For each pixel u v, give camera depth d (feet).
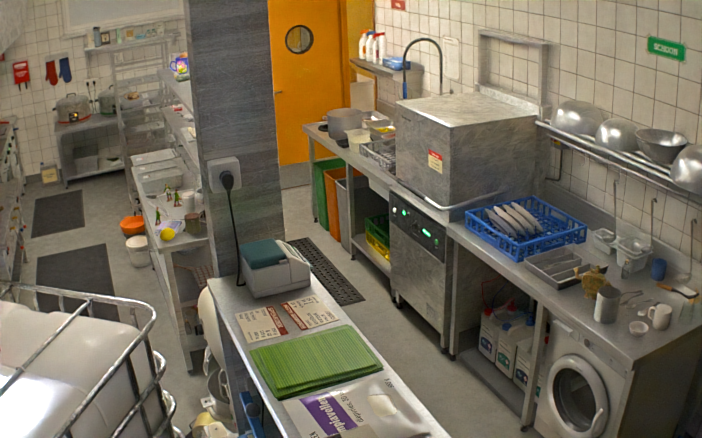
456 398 11.859
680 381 8.946
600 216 11.150
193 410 11.804
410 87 16.497
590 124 10.139
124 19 23.911
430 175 12.316
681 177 7.914
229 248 6.244
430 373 12.641
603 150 9.460
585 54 10.700
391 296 15.482
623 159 9.070
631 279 9.729
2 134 20.369
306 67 20.907
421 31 15.964
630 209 10.457
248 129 5.893
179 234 12.143
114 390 6.943
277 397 4.569
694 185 7.727
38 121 23.799
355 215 17.132
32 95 23.320
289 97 21.056
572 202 11.846
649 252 8.928
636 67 9.595
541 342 10.010
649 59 9.269
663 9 8.681
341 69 21.576
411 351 13.378
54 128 23.017
